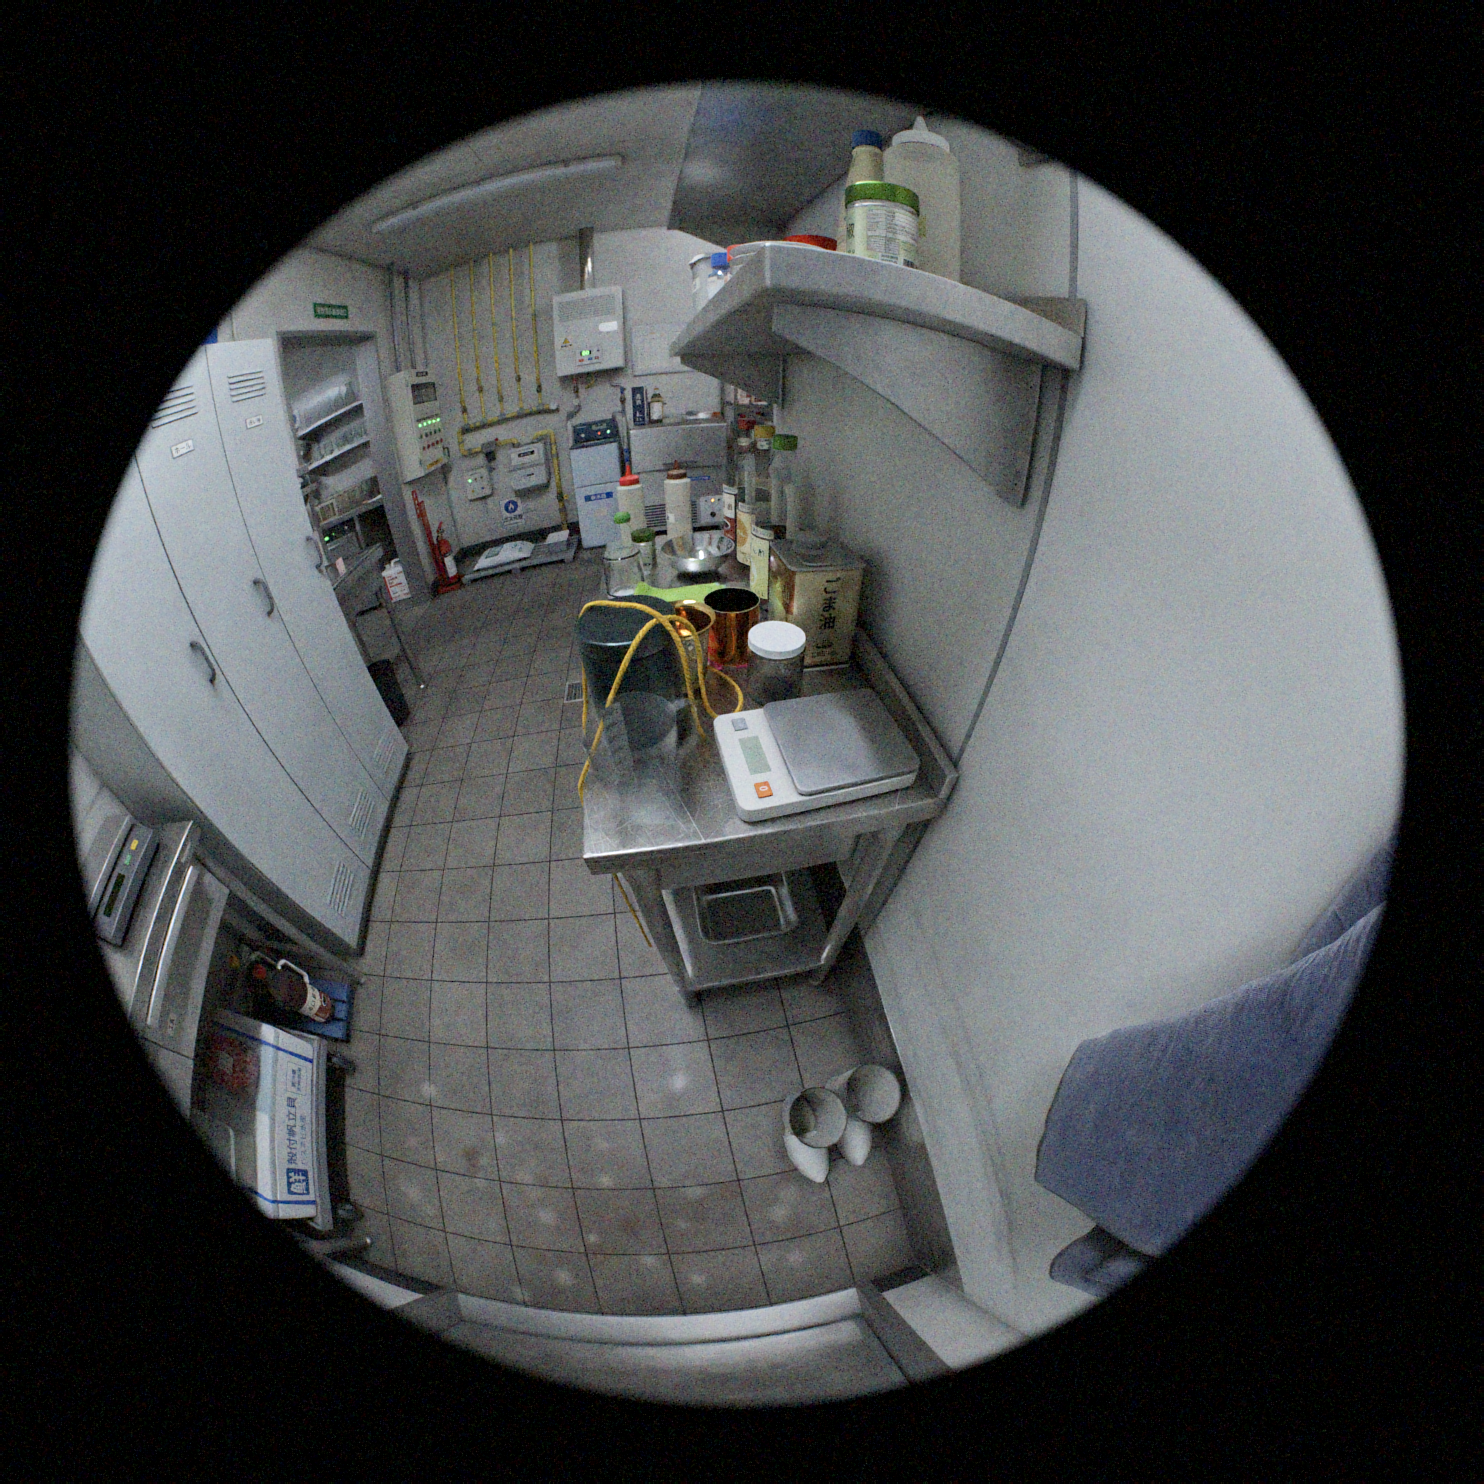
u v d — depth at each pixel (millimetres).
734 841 497
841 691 661
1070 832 326
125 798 368
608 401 2684
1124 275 96
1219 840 168
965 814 502
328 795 1028
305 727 940
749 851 517
